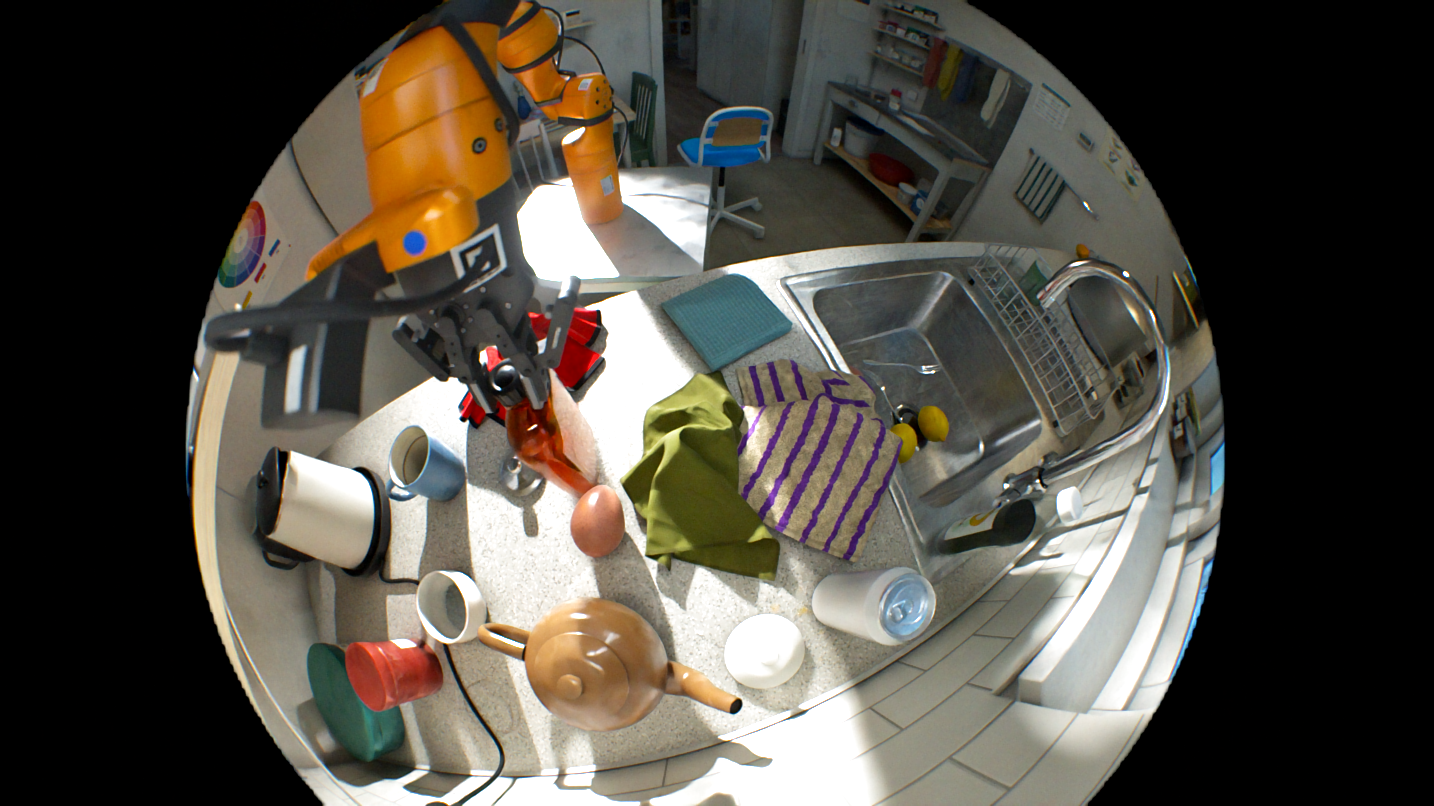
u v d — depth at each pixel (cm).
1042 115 50.3
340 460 43.0
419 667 30.0
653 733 34.0
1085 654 13.2
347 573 34.9
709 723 34.7
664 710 35.1
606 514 37.0
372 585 37.0
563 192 67.1
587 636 27.5
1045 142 63.8
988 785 9.1
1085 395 51.7
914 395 69.2
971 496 43.3
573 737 33.1
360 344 6.7
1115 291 38.5
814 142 203.3
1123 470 31.8
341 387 6.0
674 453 39.6
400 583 37.7
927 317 69.9
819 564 40.9
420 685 28.6
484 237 12.6
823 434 41.5
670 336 50.0
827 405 40.2
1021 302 58.7
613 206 59.8
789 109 178.0
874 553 41.3
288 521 20.8
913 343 73.5
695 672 31.7
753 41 149.2
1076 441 47.0
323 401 5.3
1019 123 70.5
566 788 26.9
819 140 192.3
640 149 142.2
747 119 106.4
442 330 16.9
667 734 34.0
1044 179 81.0
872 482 39.7
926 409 63.0
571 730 33.5
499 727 32.5
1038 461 45.3
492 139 9.4
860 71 133.7
